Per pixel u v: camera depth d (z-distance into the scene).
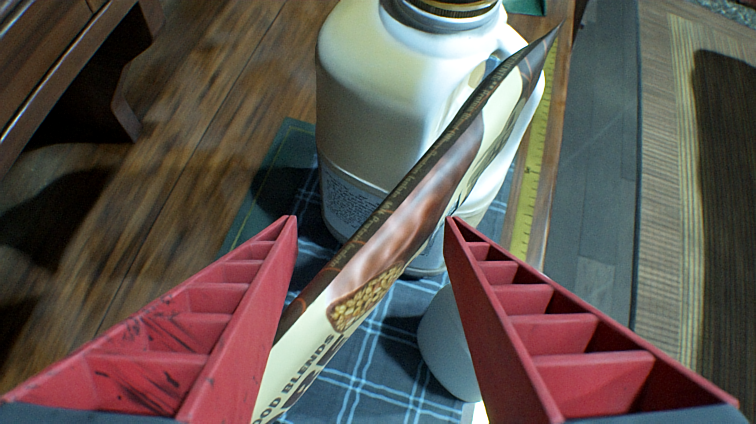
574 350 0.082
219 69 0.505
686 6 2.026
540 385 0.062
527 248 0.427
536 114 0.498
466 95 0.304
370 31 0.216
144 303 0.386
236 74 0.502
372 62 0.215
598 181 1.539
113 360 0.068
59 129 0.461
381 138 0.247
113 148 0.454
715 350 1.285
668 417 0.053
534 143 0.481
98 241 0.409
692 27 1.955
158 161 0.449
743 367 1.262
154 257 0.405
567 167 1.557
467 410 0.362
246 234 0.420
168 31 0.529
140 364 0.068
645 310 1.336
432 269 0.372
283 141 0.466
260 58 0.514
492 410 0.082
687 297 1.360
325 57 0.230
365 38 0.216
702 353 1.280
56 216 0.417
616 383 0.069
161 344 0.082
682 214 1.494
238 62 0.510
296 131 0.472
